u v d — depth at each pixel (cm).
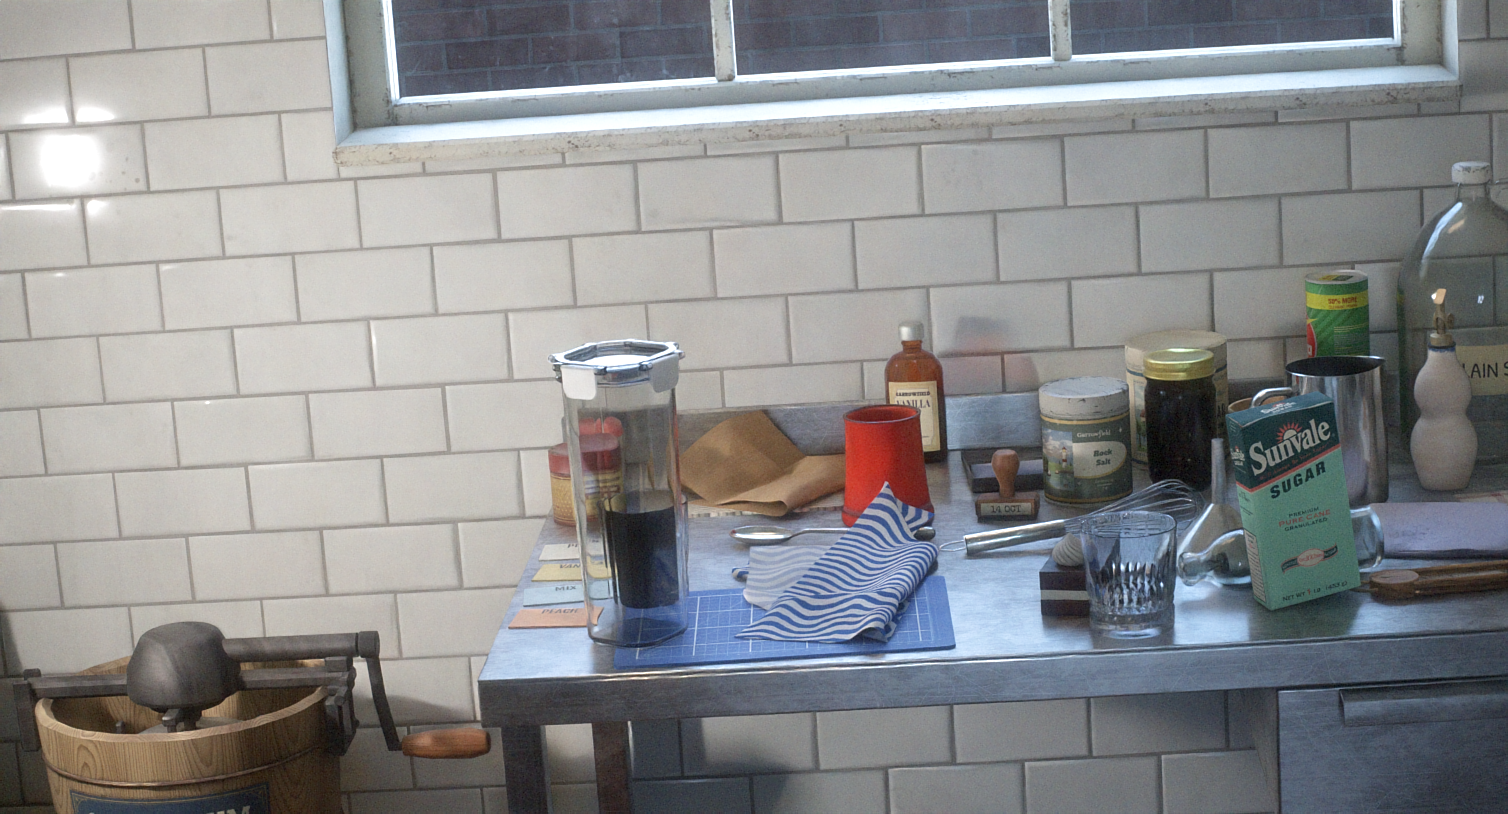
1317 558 288.2
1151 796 362.5
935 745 362.4
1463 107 343.1
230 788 321.6
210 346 356.1
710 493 336.8
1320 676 281.2
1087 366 351.6
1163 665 281.7
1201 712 360.0
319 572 361.4
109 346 356.7
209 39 348.3
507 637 297.1
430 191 350.9
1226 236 347.6
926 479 325.9
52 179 352.7
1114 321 350.3
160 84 349.7
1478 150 344.0
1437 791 283.7
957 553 313.9
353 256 352.9
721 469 338.6
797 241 350.1
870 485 323.0
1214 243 347.8
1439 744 282.7
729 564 315.7
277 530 360.7
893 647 285.2
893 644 286.0
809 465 339.5
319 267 353.4
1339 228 346.7
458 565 360.5
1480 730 282.2
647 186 349.5
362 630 362.7
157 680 327.8
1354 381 315.9
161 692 327.9
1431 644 280.0
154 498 360.4
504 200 350.7
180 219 353.0
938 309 351.0
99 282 355.1
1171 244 348.1
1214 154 345.6
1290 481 286.2
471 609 361.5
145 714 346.6
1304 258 347.7
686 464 339.5
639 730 363.7
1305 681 281.4
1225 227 347.3
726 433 341.4
